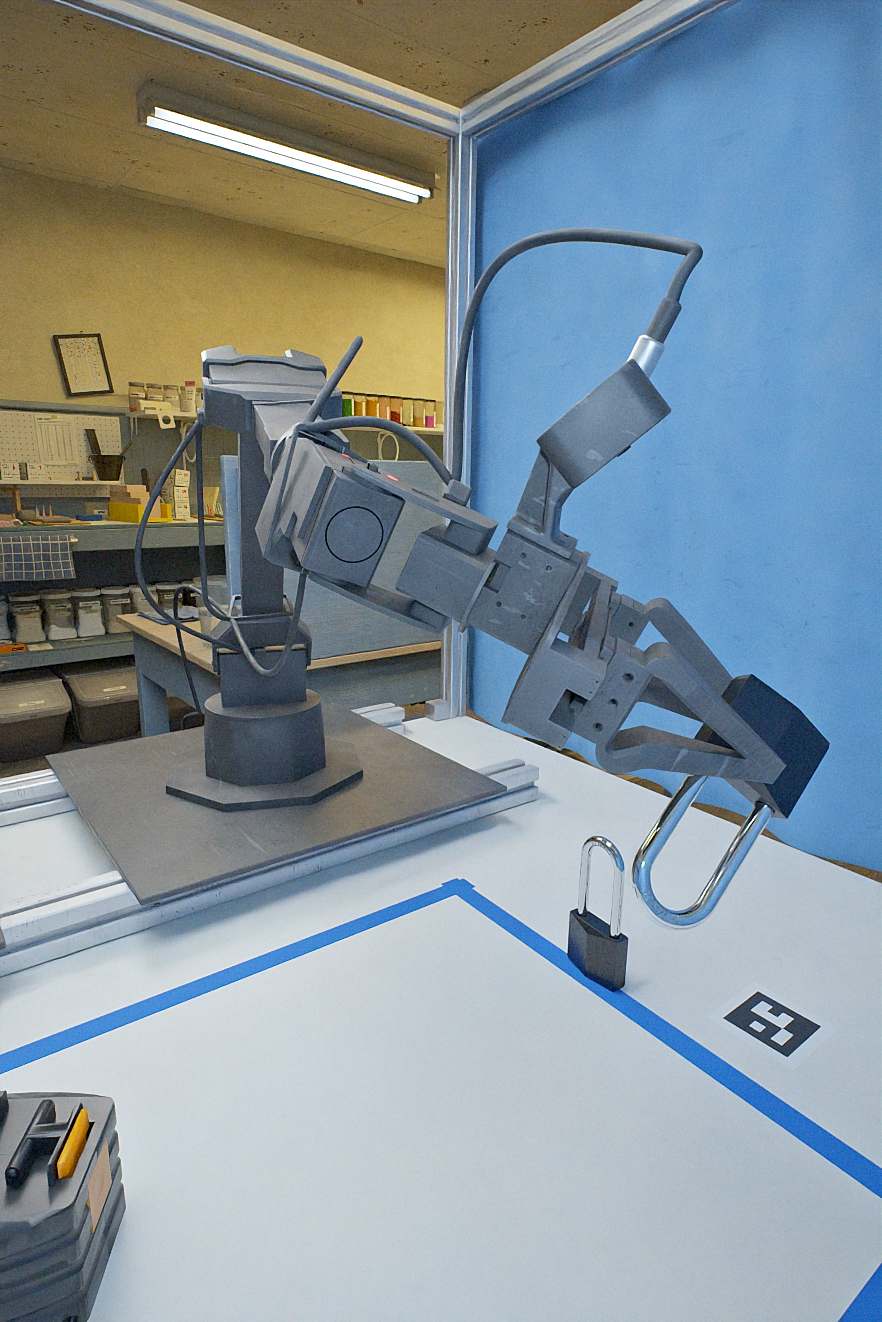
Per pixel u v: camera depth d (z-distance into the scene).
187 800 0.762
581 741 1.031
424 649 1.676
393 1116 0.446
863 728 0.719
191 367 3.920
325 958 0.591
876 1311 0.344
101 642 3.414
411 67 2.431
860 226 0.667
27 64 2.447
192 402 3.670
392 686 1.678
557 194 0.927
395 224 3.946
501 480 1.074
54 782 0.823
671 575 0.886
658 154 0.812
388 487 0.326
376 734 0.966
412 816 0.736
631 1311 0.343
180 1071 0.477
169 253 3.750
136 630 1.823
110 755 0.881
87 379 3.617
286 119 2.799
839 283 0.690
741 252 0.758
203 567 0.702
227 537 1.347
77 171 3.311
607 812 0.857
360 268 4.404
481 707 1.188
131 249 3.641
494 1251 0.369
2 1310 0.316
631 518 0.902
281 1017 0.526
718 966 0.588
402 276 4.585
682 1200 0.396
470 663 1.212
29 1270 0.316
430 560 0.332
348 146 3.011
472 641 1.199
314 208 3.727
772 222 0.727
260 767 0.775
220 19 0.795
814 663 0.742
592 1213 0.388
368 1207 0.390
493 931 0.629
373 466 0.335
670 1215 0.388
